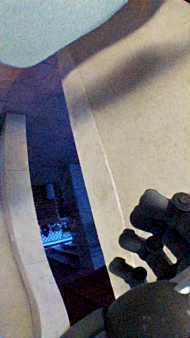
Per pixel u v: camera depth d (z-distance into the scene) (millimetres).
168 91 196
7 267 1081
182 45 162
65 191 3154
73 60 398
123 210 266
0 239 1175
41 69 974
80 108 359
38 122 1630
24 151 1289
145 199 72
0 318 881
